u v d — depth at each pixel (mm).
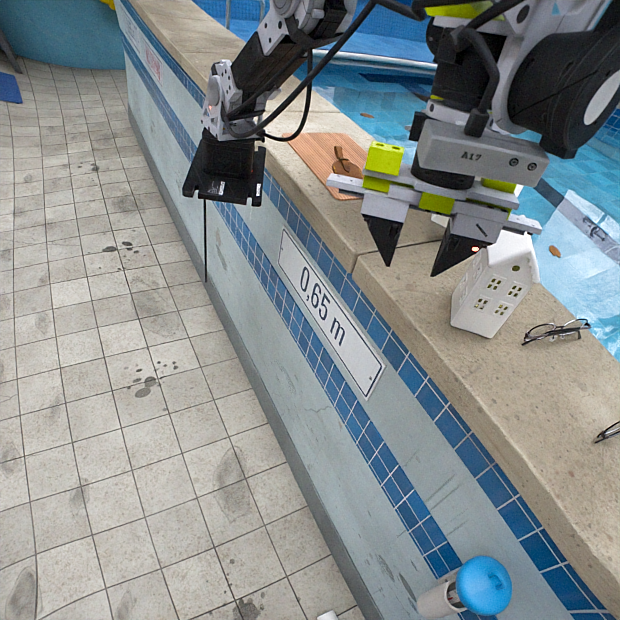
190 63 1144
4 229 1741
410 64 2185
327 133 912
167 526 1092
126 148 2402
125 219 1935
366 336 708
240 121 670
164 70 1537
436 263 411
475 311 528
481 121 255
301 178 756
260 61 476
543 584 476
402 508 736
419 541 711
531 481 437
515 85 254
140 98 2146
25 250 1677
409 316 559
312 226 735
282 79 544
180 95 1398
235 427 1327
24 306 1480
